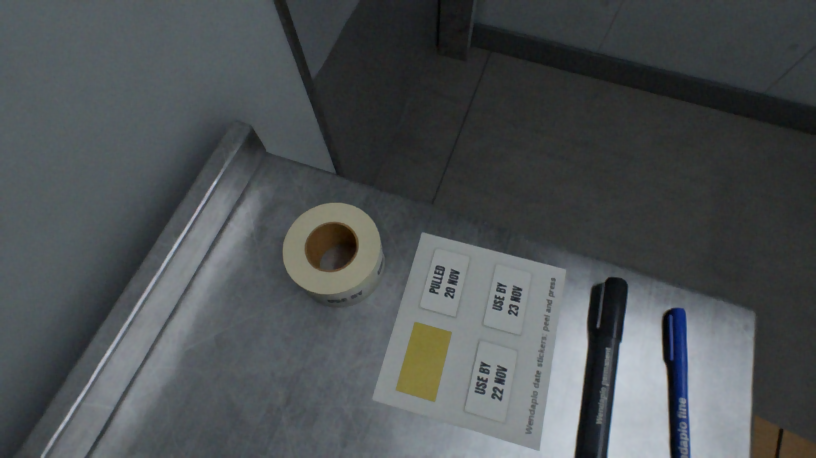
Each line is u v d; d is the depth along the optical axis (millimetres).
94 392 282
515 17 1441
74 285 283
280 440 299
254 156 375
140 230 322
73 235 270
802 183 1366
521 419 304
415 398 309
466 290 341
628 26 1333
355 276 301
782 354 1159
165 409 308
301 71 471
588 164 1396
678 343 316
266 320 333
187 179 354
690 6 1218
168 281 318
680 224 1310
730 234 1297
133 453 297
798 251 1275
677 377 308
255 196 376
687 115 1472
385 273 348
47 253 258
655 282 344
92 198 275
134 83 278
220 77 353
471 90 1517
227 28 343
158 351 324
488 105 1491
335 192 377
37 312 264
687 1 1209
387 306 337
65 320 285
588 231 1302
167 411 307
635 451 297
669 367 318
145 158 305
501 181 1371
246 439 300
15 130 221
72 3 228
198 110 341
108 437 301
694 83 1418
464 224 365
